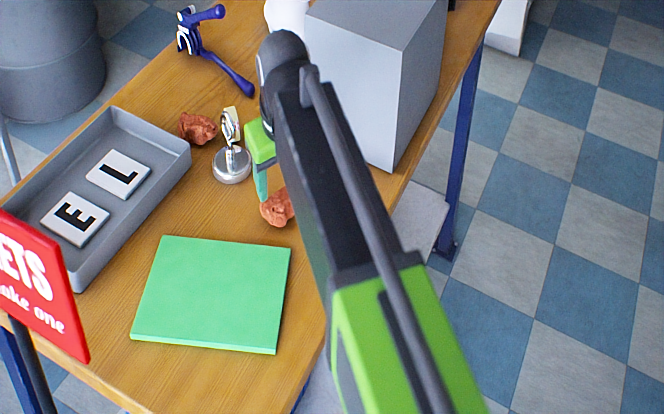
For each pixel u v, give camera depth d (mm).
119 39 2932
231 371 963
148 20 3044
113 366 957
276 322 1010
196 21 1368
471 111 1931
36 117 2526
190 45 1420
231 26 1551
